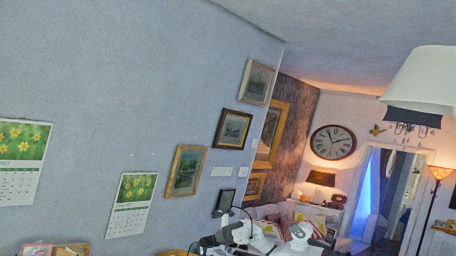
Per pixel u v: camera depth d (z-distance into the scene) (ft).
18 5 6.217
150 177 9.292
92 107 7.677
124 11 7.748
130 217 9.081
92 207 8.220
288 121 21.288
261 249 7.642
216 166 11.287
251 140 12.422
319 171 22.689
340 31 10.331
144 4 8.080
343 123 22.955
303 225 6.352
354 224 28.141
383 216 30.520
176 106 9.474
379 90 20.064
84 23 7.151
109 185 8.436
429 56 4.541
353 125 22.757
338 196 22.650
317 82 20.935
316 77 19.198
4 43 6.184
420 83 4.466
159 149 9.357
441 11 7.709
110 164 8.330
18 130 6.631
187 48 9.320
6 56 6.250
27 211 7.118
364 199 27.294
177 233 10.600
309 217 21.051
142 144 8.903
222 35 10.195
